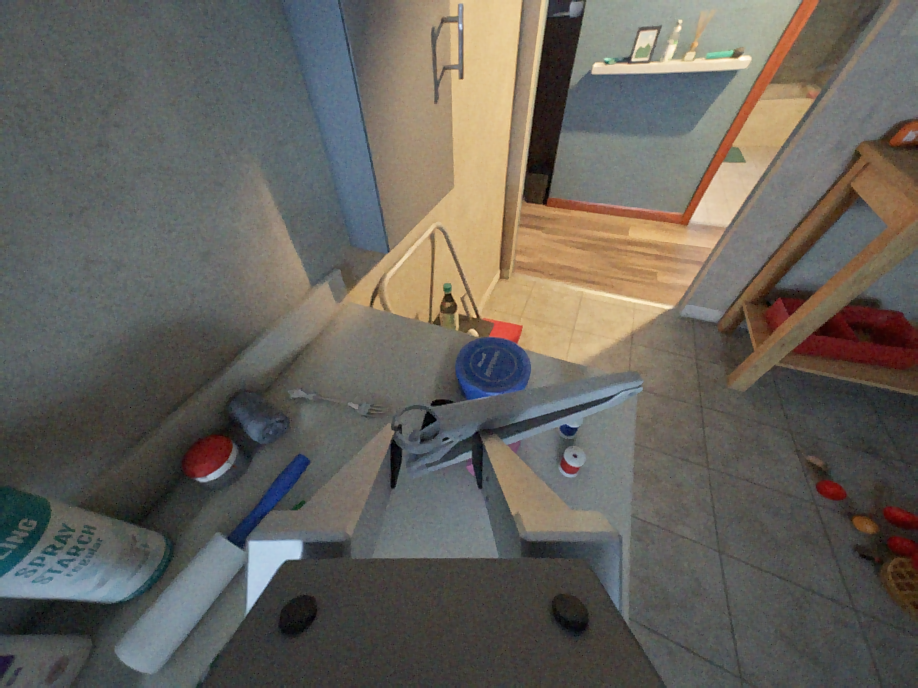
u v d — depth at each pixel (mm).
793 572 1111
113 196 359
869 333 1497
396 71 571
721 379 1623
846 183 1277
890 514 1185
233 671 52
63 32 311
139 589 393
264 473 493
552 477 470
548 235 2629
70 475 393
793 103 3374
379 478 129
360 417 552
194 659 362
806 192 1387
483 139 1317
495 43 1177
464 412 176
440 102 735
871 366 1384
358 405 564
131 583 382
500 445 156
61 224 333
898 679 961
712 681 955
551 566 73
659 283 2154
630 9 2019
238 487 481
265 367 582
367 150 563
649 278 2194
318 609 62
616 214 2788
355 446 517
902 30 1080
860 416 1471
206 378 505
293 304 628
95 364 382
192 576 369
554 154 2811
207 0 395
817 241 1481
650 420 1489
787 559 1133
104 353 387
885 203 1102
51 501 320
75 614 397
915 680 959
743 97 2084
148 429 451
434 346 655
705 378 1631
